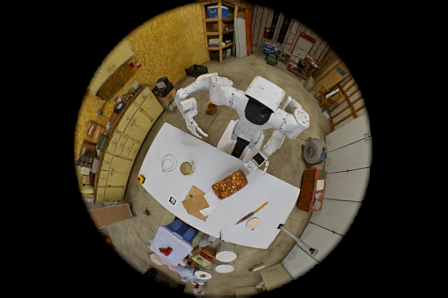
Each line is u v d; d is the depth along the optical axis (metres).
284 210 0.636
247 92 0.276
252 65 2.438
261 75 2.228
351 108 0.840
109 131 0.737
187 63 1.940
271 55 2.410
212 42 1.712
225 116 1.752
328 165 1.299
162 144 0.820
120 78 0.654
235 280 0.674
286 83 2.196
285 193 0.684
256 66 2.427
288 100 0.482
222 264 0.692
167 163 0.770
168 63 1.425
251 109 0.374
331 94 1.430
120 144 0.978
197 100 1.883
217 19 0.824
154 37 0.595
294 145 1.593
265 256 0.929
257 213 0.648
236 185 0.609
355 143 0.573
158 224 1.166
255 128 0.505
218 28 1.156
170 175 0.741
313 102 2.037
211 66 2.369
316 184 0.958
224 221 0.636
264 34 2.579
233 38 1.887
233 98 0.377
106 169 0.728
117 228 0.887
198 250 0.883
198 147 0.808
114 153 0.888
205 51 2.080
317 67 1.683
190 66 2.068
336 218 0.492
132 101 0.917
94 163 0.498
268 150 0.572
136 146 1.395
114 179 0.922
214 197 0.696
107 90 0.538
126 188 1.327
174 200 0.681
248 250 1.029
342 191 0.643
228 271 0.618
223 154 0.790
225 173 0.749
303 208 1.001
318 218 0.885
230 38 1.994
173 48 1.171
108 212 0.533
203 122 1.722
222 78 0.417
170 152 0.798
